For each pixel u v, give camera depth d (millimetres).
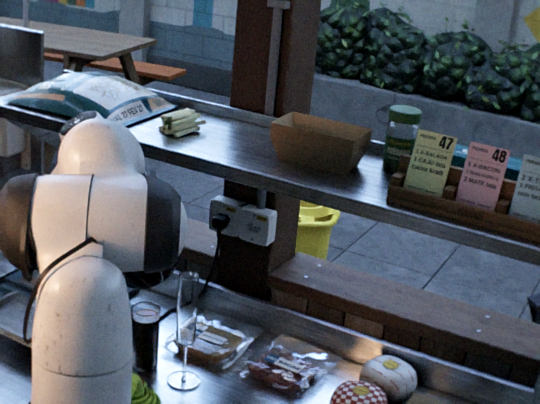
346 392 1618
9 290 1909
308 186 1472
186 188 5171
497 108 5499
